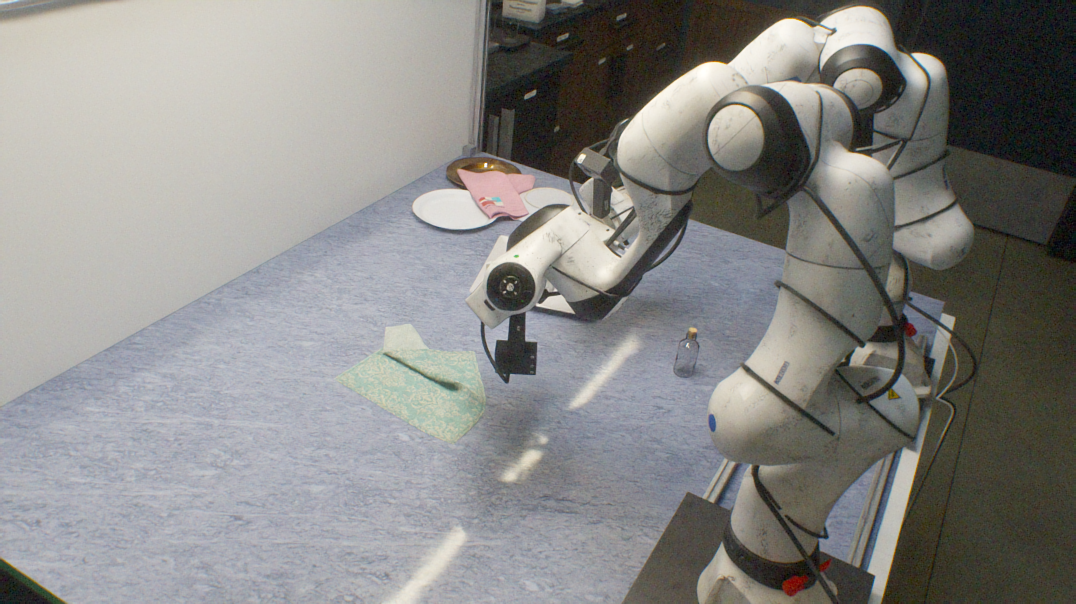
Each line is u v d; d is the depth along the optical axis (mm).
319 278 1802
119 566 1156
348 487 1318
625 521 1318
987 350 3316
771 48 1309
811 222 904
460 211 2121
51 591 1113
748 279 1986
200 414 1420
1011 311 3590
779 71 1313
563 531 1288
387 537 1244
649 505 1352
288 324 1655
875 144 1394
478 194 2143
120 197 1453
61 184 1348
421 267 1882
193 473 1309
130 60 1381
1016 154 4036
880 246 895
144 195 1495
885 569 1295
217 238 1685
